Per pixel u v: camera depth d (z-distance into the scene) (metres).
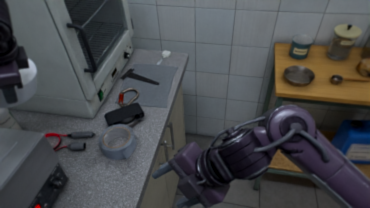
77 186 0.825
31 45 0.818
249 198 1.747
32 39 0.802
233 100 1.803
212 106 1.878
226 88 1.744
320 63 1.317
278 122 0.413
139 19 1.525
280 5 1.331
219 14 1.416
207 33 1.503
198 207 1.715
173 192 1.552
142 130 0.968
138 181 0.828
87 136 0.943
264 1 1.331
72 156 0.901
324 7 1.303
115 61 1.088
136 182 0.826
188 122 2.041
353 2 1.269
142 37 1.602
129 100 1.077
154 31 1.558
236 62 1.595
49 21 0.747
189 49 1.596
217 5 1.386
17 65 0.560
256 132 0.432
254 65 1.586
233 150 0.419
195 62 1.653
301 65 1.312
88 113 0.990
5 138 0.688
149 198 1.061
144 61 1.257
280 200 1.735
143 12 1.491
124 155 0.868
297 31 1.403
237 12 1.391
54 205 0.787
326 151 0.400
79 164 0.878
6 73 0.518
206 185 0.480
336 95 1.163
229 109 1.867
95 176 0.846
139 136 0.949
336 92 1.175
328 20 1.340
